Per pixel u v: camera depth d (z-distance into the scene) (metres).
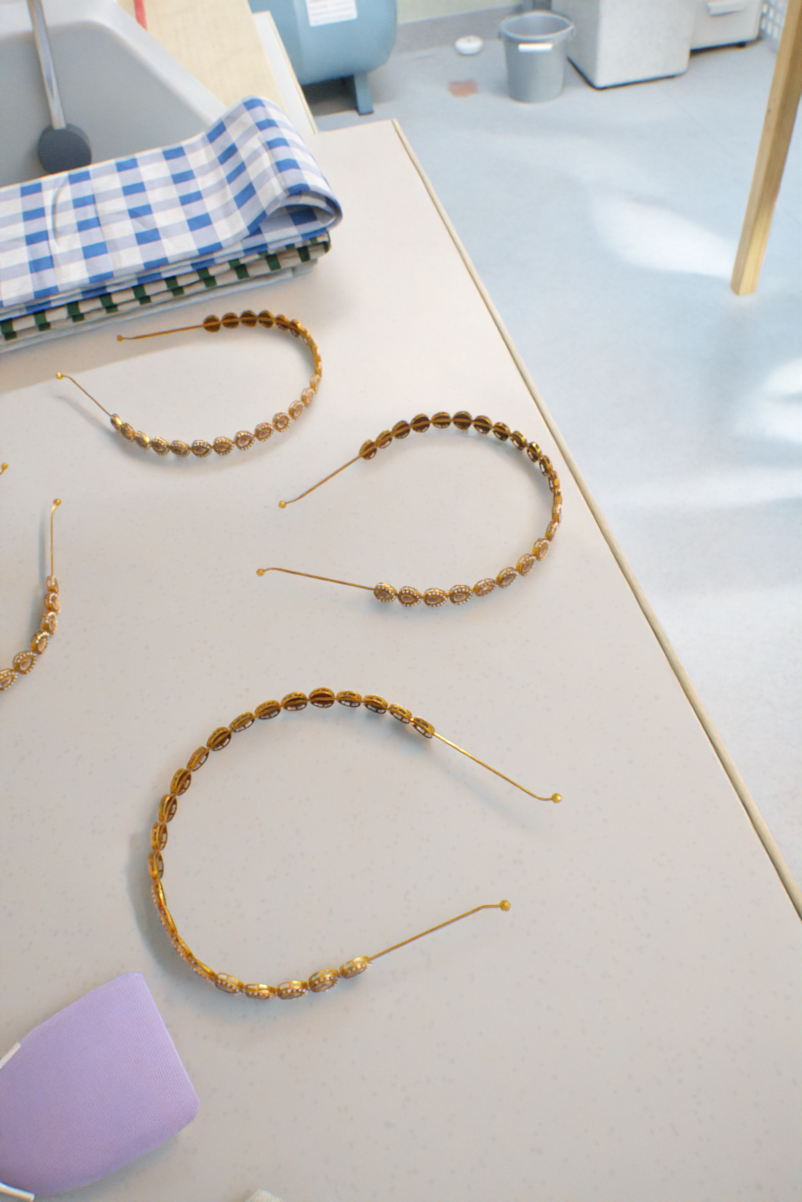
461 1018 0.322
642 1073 0.306
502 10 2.965
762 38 2.871
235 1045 0.322
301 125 1.203
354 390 0.542
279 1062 0.318
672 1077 0.304
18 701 0.423
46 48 0.693
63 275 0.581
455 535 0.464
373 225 0.654
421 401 0.531
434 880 0.354
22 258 0.596
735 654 1.461
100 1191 0.296
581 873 0.351
